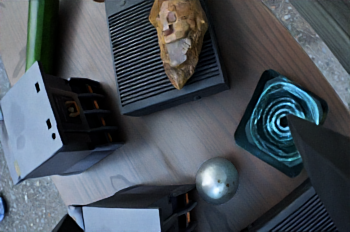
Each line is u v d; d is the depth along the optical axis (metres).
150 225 0.194
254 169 0.284
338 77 1.080
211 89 0.272
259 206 0.279
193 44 0.240
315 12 0.193
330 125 0.262
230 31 0.302
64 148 0.231
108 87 0.344
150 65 0.280
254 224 0.261
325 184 0.061
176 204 0.275
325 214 0.217
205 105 0.305
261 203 0.278
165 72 0.274
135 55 0.286
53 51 0.361
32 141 0.235
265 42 0.290
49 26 0.349
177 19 0.235
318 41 1.117
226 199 0.259
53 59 0.364
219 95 0.301
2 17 0.432
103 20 0.355
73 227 0.099
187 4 0.235
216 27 0.308
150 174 0.319
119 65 0.291
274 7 1.189
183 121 0.311
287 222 0.231
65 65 0.369
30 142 0.236
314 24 0.211
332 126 0.261
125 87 0.287
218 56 0.263
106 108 0.343
